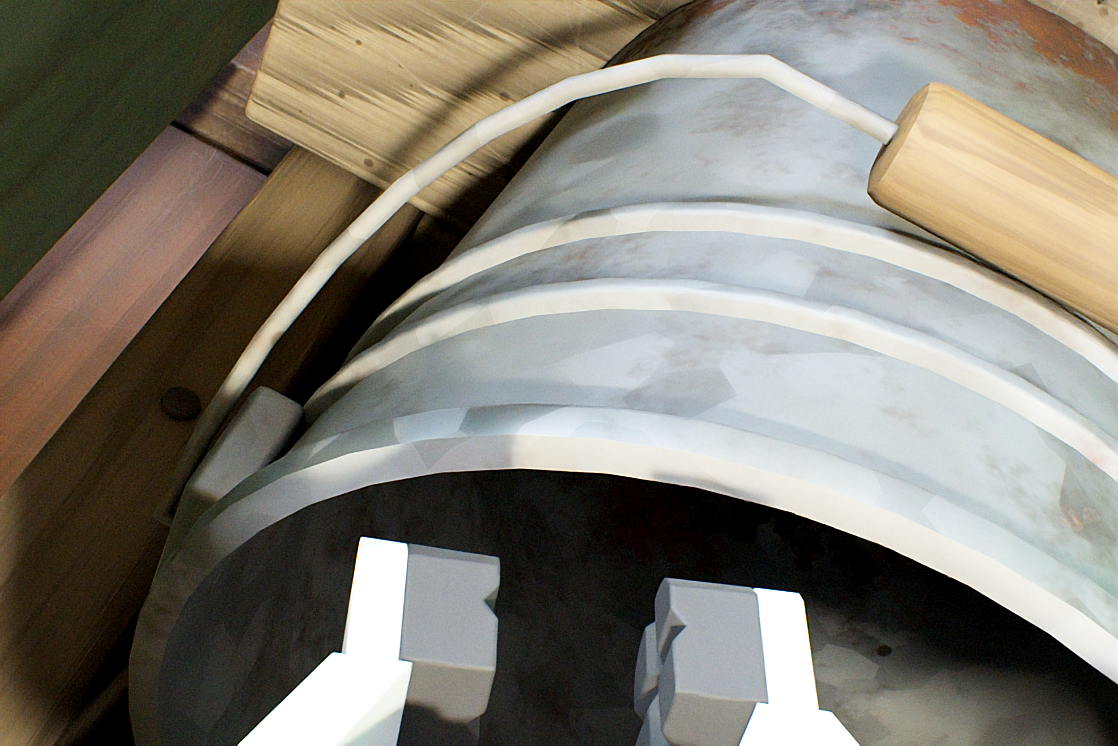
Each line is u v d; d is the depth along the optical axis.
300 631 0.345
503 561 0.410
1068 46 0.349
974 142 0.256
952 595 0.438
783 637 0.179
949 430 0.239
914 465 0.230
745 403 0.235
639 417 0.226
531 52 0.407
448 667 0.168
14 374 0.602
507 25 0.405
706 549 0.451
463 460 0.234
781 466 0.219
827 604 0.445
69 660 0.332
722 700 0.172
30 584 0.339
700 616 0.179
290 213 0.436
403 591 0.174
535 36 0.404
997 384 0.247
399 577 0.175
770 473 0.219
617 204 0.291
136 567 0.351
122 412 0.375
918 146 0.256
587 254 0.278
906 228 0.277
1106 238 0.256
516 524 0.416
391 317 0.309
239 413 0.289
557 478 0.432
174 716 0.303
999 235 0.259
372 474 0.241
